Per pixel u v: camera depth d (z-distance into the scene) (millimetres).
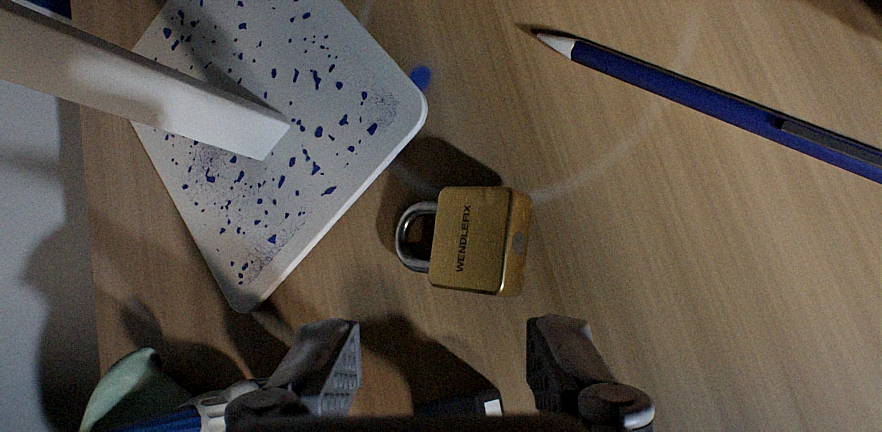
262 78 316
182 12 354
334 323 132
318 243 292
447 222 242
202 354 317
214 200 319
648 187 225
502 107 258
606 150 234
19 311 400
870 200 193
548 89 249
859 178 195
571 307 232
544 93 250
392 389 262
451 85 271
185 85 247
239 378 303
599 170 234
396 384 261
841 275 193
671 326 214
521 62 257
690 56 225
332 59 295
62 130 474
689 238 216
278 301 298
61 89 218
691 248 215
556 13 253
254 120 283
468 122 264
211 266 312
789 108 207
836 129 200
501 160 254
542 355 119
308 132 295
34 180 440
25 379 389
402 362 262
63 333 420
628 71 226
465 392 246
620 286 224
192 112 259
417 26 284
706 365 207
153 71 234
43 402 393
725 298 208
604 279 227
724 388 204
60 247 439
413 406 256
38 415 388
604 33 242
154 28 365
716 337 207
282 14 316
